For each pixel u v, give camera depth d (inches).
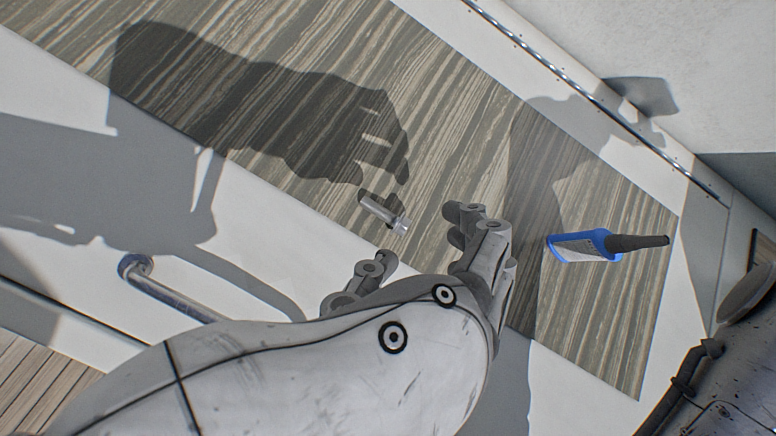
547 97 15.13
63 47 9.43
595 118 15.85
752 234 17.86
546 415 12.05
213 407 2.15
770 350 6.28
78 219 8.88
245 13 11.30
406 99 12.64
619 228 14.78
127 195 9.33
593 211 14.50
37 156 8.87
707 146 17.02
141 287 7.87
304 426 2.39
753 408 6.29
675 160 17.10
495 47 14.73
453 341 3.28
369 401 2.72
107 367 8.48
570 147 14.81
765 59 12.63
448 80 13.42
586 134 15.46
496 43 14.80
